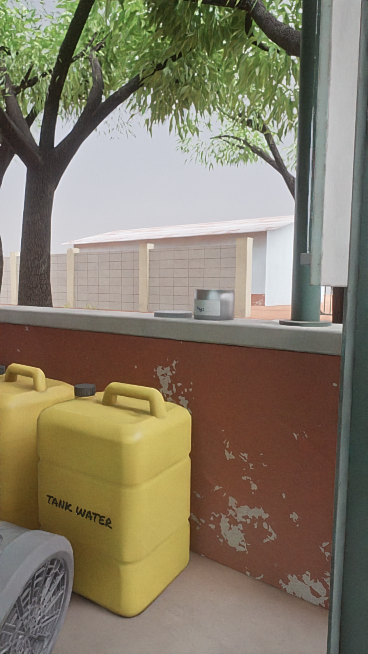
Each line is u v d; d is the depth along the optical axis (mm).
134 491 832
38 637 624
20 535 585
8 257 14955
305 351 869
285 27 4632
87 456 869
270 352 920
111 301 12299
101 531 864
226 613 879
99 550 872
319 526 886
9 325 1455
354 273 530
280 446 923
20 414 1050
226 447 1000
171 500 930
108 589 867
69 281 13178
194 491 1063
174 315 1091
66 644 798
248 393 957
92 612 877
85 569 898
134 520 834
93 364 1235
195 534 1071
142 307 11591
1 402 1037
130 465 821
